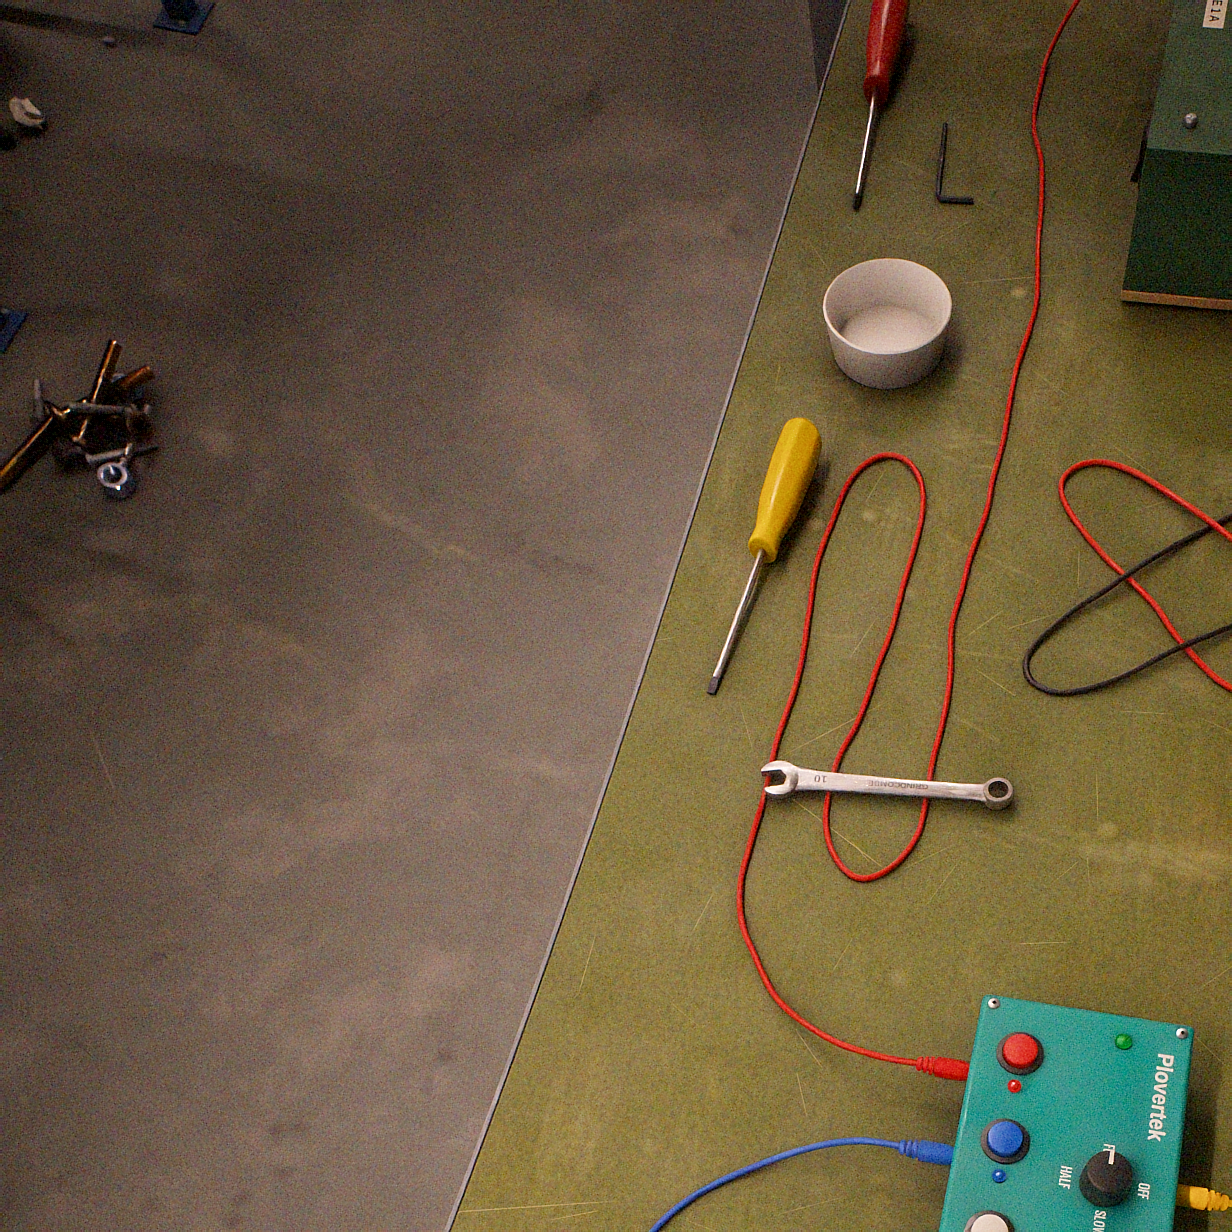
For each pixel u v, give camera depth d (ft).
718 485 2.546
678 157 7.702
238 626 6.312
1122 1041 1.843
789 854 2.194
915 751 2.283
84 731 6.048
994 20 3.096
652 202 7.554
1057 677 2.347
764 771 2.237
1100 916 2.135
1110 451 2.571
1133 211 2.841
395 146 7.718
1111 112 2.966
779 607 2.421
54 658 6.218
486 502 6.655
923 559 2.467
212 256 7.338
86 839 5.807
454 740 6.047
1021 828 2.212
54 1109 5.271
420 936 5.606
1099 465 2.553
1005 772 2.262
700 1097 2.001
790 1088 2.007
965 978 2.088
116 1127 5.237
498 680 6.194
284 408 6.897
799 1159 1.955
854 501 2.528
